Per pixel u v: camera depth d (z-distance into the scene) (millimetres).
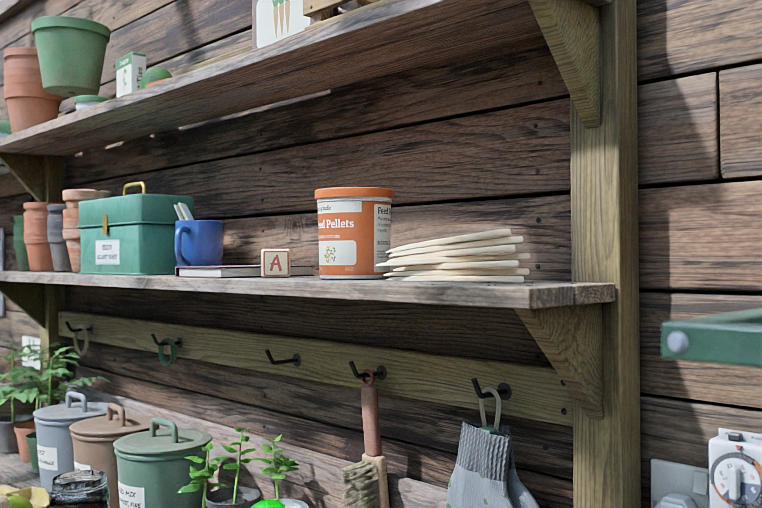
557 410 894
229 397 1463
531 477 965
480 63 1022
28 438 1652
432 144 1084
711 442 754
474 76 1030
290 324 1326
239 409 1439
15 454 1824
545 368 907
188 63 1574
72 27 1629
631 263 829
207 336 1450
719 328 476
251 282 1021
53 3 2093
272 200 1361
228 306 1466
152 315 1686
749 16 773
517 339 980
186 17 1579
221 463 1419
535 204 960
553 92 940
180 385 1596
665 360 838
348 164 1214
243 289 1034
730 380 788
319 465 1212
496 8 826
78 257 1583
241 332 1370
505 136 992
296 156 1311
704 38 806
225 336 1405
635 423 832
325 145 1255
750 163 772
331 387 1245
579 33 797
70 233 1574
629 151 828
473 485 918
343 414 1223
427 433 1092
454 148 1055
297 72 1106
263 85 1188
